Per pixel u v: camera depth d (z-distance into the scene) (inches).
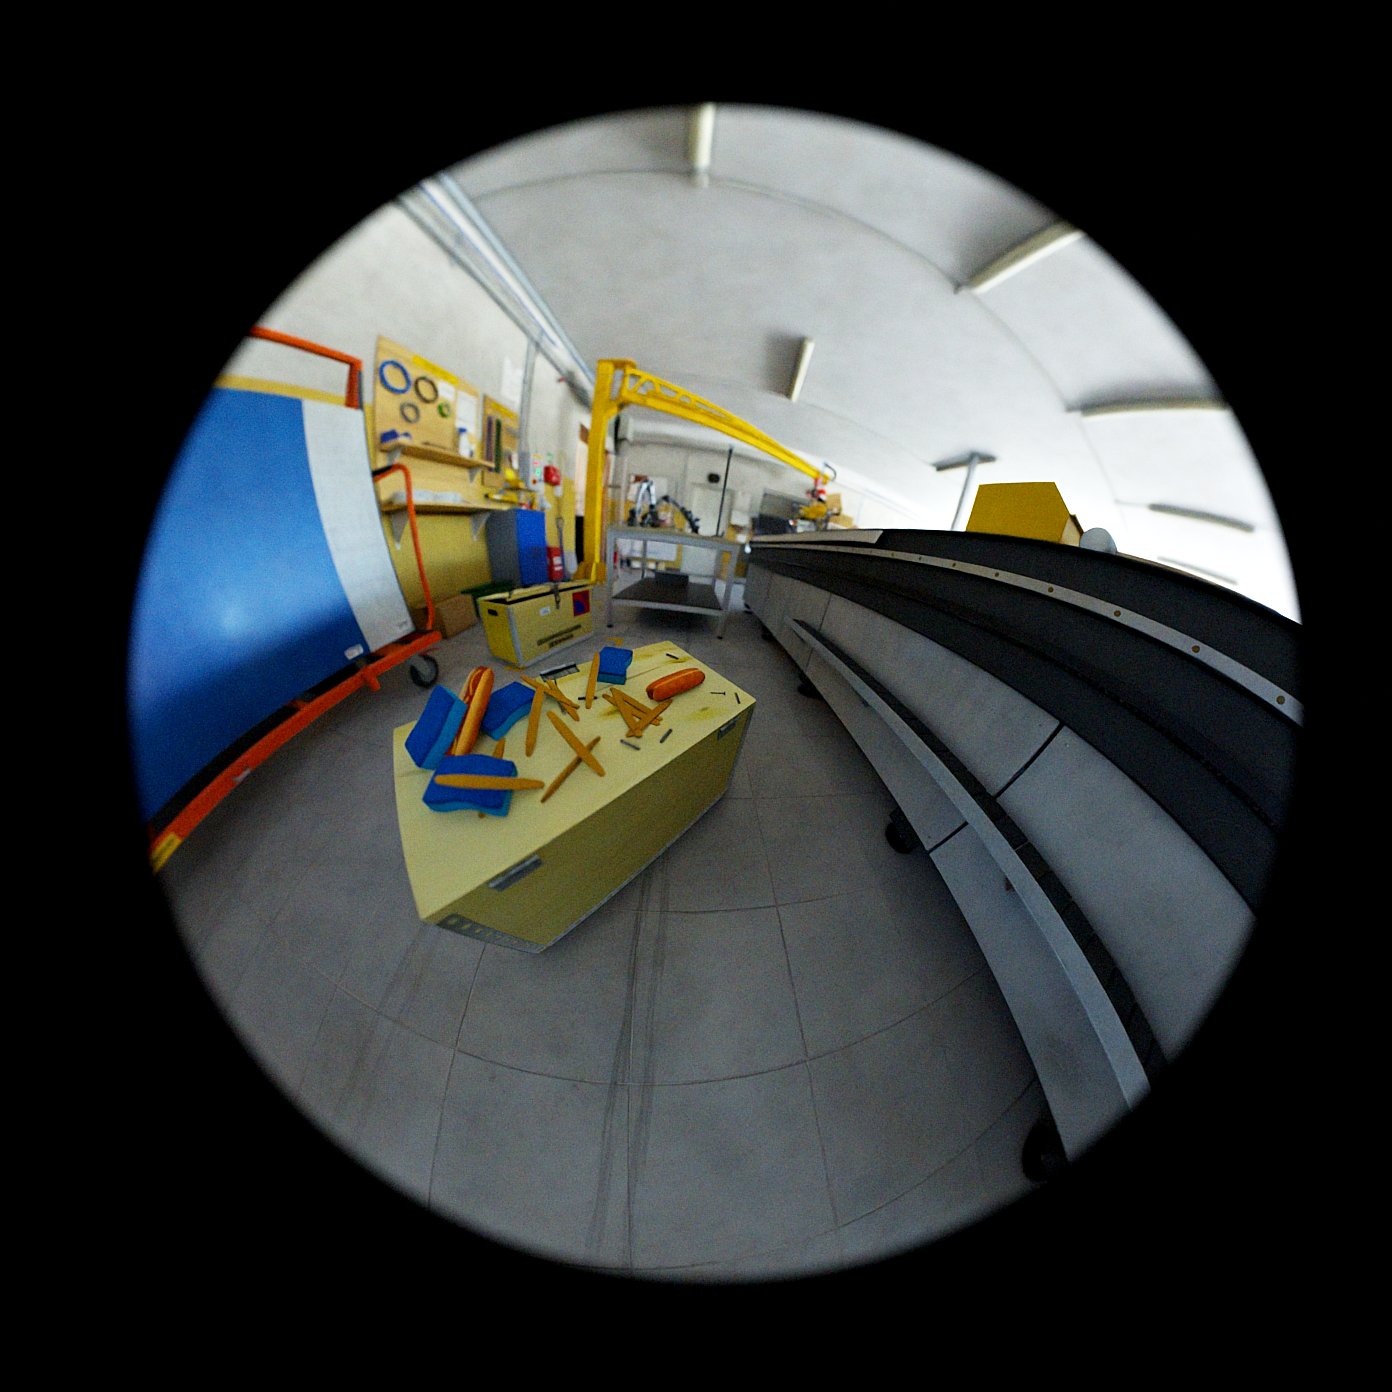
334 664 16.16
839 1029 9.52
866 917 17.04
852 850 23.21
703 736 16.51
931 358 37.64
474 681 10.69
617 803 11.89
